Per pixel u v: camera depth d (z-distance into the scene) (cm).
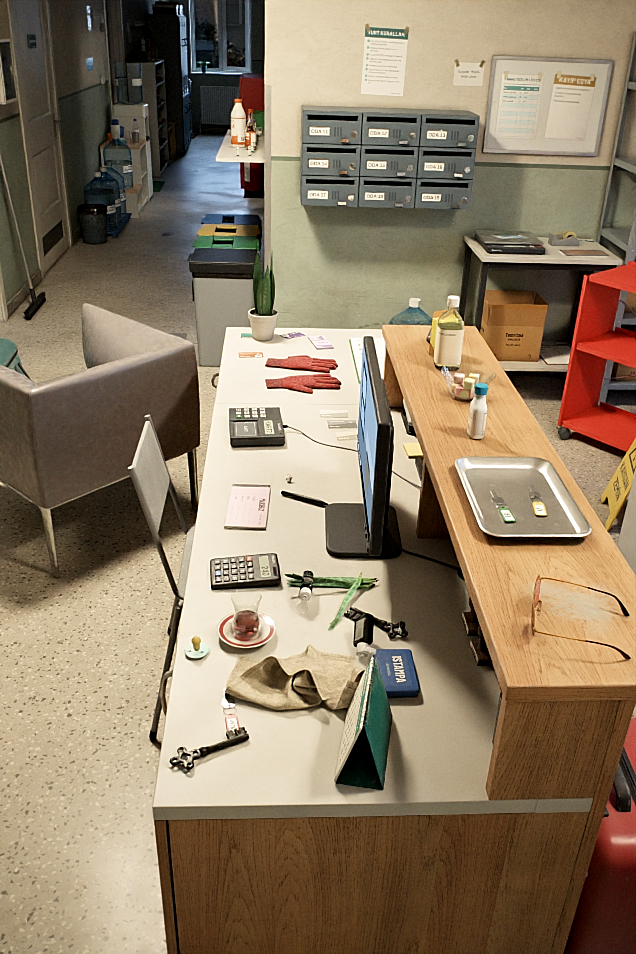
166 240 754.4
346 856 133.3
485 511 155.4
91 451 290.9
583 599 132.9
